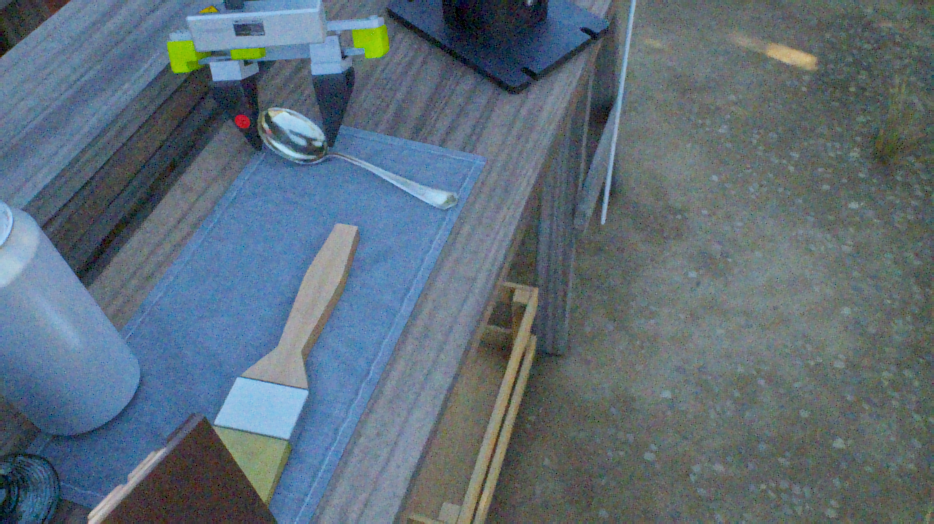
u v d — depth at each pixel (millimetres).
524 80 677
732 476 1217
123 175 618
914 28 1912
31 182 563
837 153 1657
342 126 661
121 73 641
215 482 338
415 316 533
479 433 1269
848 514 1176
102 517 288
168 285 558
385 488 456
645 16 2001
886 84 1788
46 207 563
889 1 1986
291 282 555
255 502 375
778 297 1428
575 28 722
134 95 623
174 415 492
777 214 1556
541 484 1219
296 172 627
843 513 1177
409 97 684
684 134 1715
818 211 1556
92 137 592
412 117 666
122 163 614
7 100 623
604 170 1272
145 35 674
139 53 658
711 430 1267
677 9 2013
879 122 1581
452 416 1290
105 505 291
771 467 1225
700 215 1562
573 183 1152
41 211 560
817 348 1357
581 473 1228
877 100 1756
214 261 571
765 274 1462
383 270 559
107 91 627
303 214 597
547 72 694
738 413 1284
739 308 1416
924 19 1932
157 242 586
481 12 687
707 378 1327
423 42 734
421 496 1206
